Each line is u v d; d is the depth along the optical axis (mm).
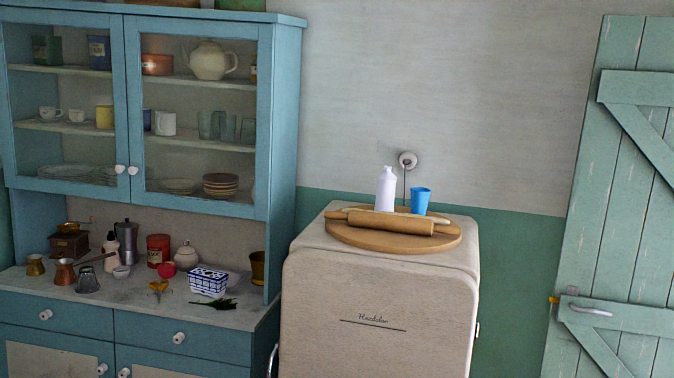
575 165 1798
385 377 1634
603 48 1690
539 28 1905
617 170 1766
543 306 2132
